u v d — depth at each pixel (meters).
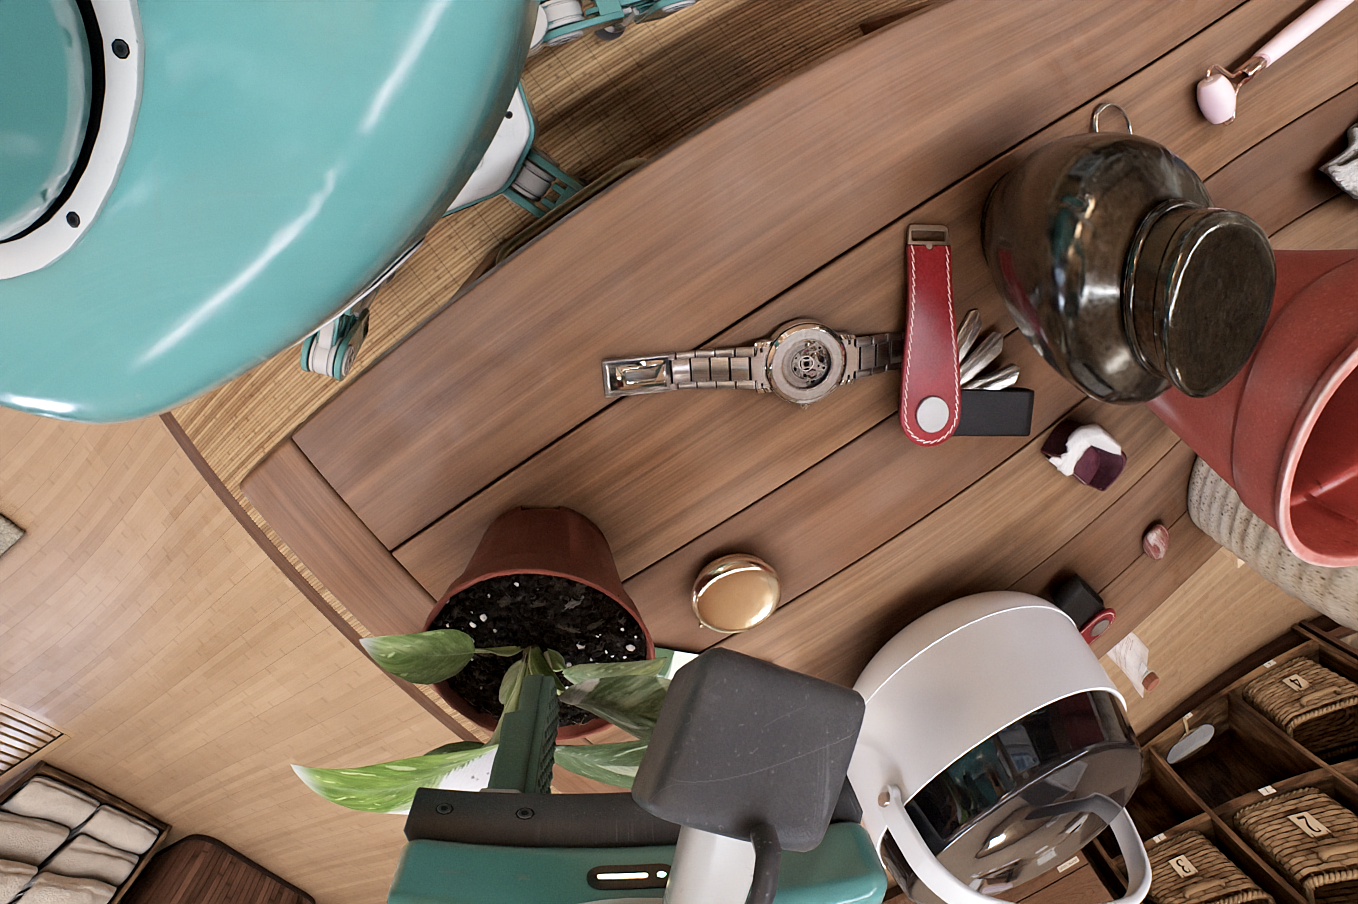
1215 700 1.685
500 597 0.282
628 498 0.356
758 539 0.373
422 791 0.150
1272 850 1.400
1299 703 1.558
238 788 1.462
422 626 0.376
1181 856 1.454
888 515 0.376
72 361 0.191
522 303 0.313
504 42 0.194
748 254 0.314
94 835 1.389
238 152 0.175
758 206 0.306
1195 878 1.416
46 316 0.182
